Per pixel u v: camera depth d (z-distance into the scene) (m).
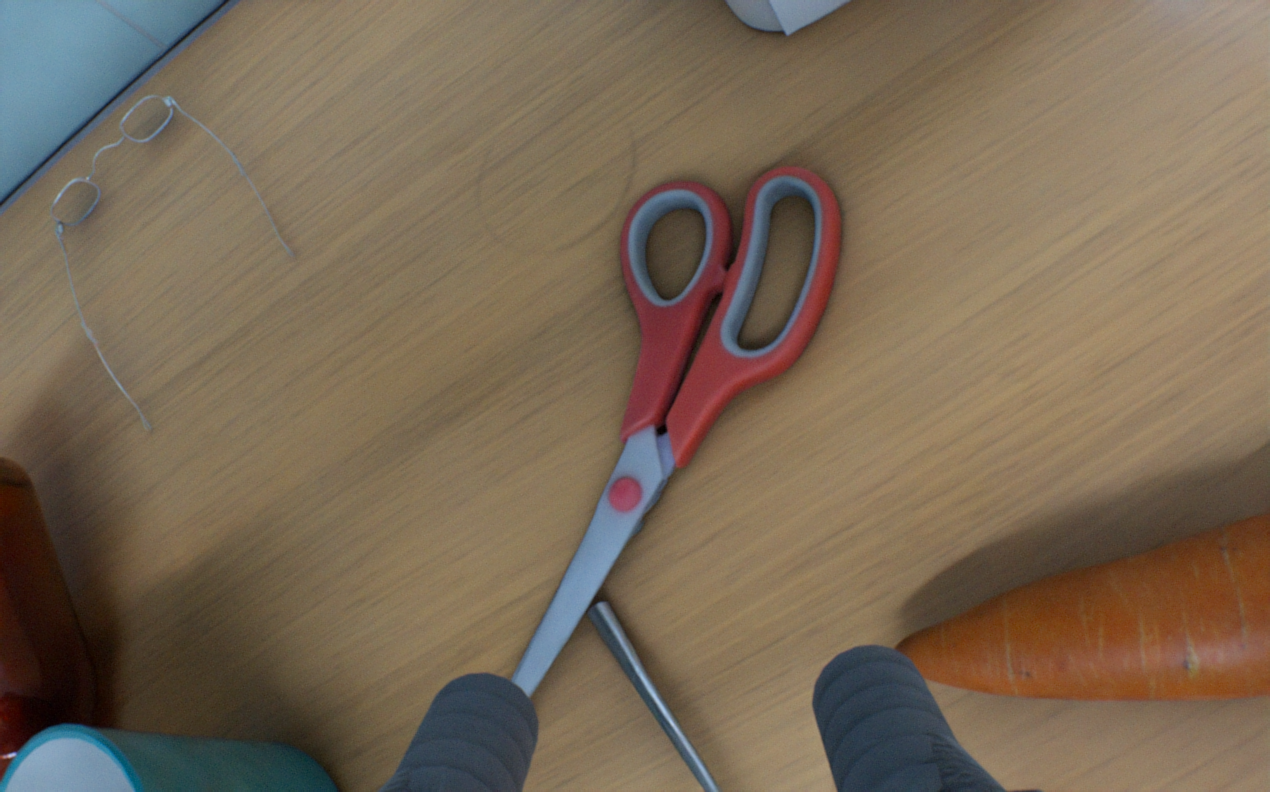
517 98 0.419
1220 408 0.280
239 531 0.413
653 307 0.352
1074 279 0.309
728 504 0.334
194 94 0.509
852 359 0.331
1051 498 0.294
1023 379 0.307
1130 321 0.298
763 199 0.348
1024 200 0.322
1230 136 0.300
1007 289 0.317
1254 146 0.296
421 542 0.376
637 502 0.337
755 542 0.326
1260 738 0.251
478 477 0.374
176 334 0.461
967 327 0.319
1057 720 0.275
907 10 0.359
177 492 0.433
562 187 0.396
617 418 0.359
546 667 0.334
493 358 0.386
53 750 0.305
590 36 0.413
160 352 0.463
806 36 0.373
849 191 0.348
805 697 0.306
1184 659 0.234
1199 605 0.235
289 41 0.490
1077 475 0.292
